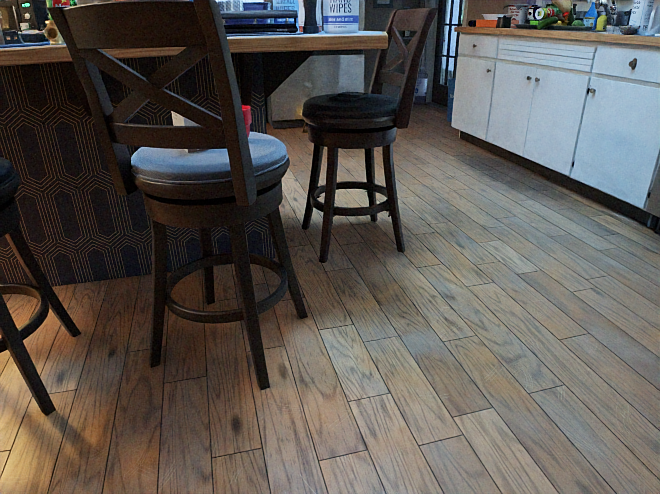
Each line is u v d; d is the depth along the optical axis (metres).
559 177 2.974
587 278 1.898
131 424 1.229
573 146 2.695
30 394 1.324
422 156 3.580
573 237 2.254
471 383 1.362
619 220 2.441
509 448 1.148
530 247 2.160
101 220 1.813
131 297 1.802
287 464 1.117
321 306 1.737
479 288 1.839
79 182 1.730
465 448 1.152
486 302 1.748
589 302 1.736
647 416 1.225
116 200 1.796
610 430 1.189
